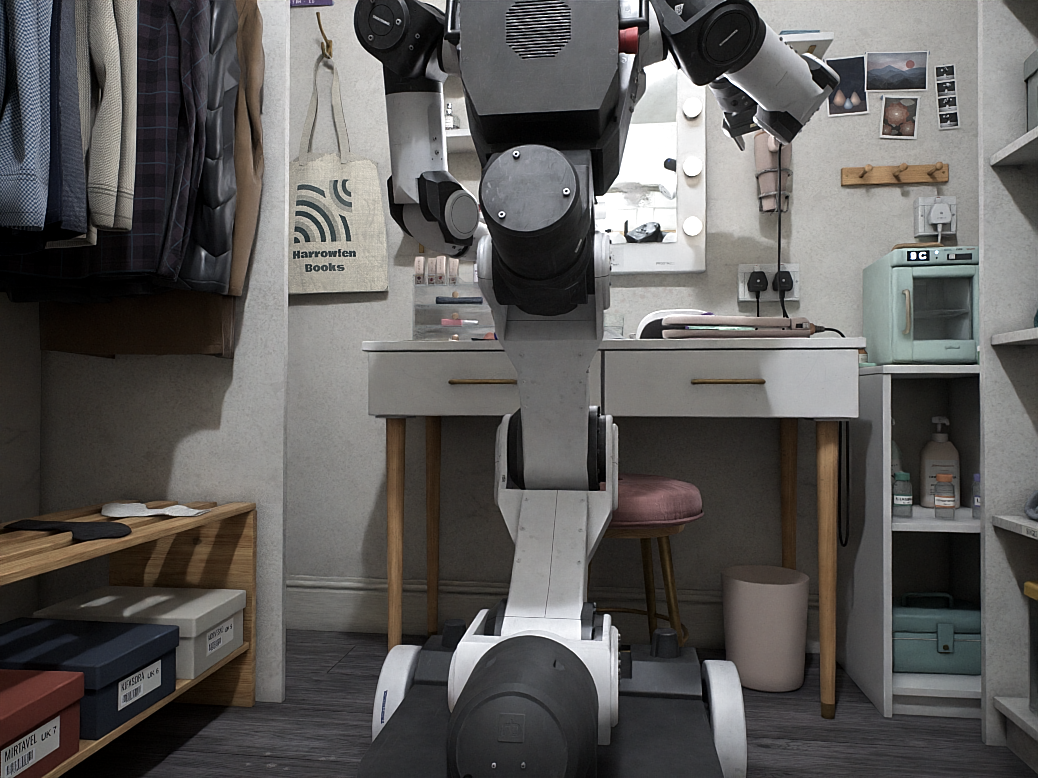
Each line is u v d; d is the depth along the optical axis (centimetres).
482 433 193.7
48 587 157.7
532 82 89.7
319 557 199.1
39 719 93.7
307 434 200.0
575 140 95.3
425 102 110.8
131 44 105.7
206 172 131.1
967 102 179.0
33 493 156.8
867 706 149.5
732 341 141.6
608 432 115.9
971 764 125.7
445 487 194.8
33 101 89.1
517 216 79.0
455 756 67.8
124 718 110.7
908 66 180.6
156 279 130.0
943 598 164.8
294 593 198.0
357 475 198.0
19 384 153.0
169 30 122.1
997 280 133.6
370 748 95.3
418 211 118.7
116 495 155.9
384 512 196.9
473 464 193.9
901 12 181.3
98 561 156.2
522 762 66.2
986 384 133.6
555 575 102.1
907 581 177.6
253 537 148.8
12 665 106.7
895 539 178.1
